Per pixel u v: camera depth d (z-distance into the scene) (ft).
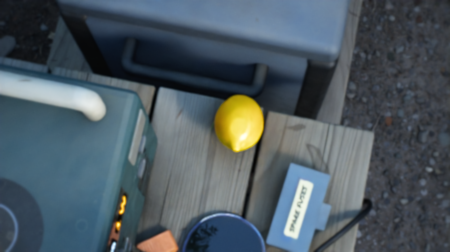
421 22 6.323
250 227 3.348
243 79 4.071
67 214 2.662
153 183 3.421
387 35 6.306
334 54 3.474
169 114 3.483
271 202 3.394
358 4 4.966
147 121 3.007
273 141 3.450
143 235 3.375
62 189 2.680
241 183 3.414
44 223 2.657
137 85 3.514
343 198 3.392
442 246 5.955
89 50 4.121
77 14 3.693
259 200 3.397
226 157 3.439
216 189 3.411
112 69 4.400
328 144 3.443
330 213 3.380
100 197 2.672
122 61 3.784
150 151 3.232
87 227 2.651
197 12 3.492
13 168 2.698
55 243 2.642
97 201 2.669
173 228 3.379
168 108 3.489
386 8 6.355
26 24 6.379
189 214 3.390
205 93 4.475
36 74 2.772
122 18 3.568
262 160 3.433
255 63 3.783
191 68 4.077
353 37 4.921
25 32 6.365
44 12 6.395
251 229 3.347
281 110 4.483
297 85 3.978
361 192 3.397
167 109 3.488
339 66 4.883
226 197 3.403
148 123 3.040
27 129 2.726
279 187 3.407
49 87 2.589
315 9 3.486
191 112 3.484
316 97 4.081
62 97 2.585
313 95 4.059
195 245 3.337
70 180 2.686
